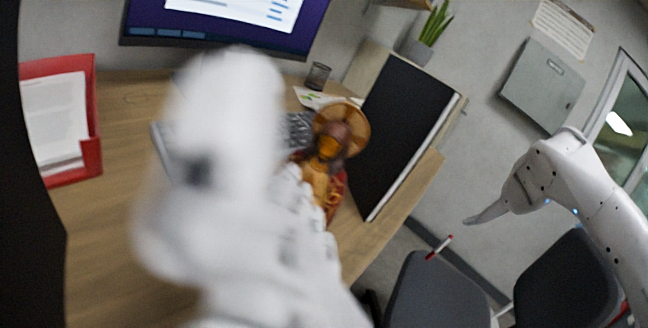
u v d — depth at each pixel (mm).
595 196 159
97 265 135
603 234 136
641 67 444
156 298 151
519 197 327
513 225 1227
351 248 320
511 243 1241
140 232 192
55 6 177
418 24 1384
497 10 1047
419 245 1565
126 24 265
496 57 1138
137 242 182
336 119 209
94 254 140
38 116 160
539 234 1109
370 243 344
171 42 360
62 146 168
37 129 149
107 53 359
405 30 1389
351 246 323
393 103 373
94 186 192
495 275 1322
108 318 106
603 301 200
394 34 1323
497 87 1178
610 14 516
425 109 307
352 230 353
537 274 515
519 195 326
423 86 317
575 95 806
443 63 1353
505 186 364
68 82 245
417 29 1397
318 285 57
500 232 1288
